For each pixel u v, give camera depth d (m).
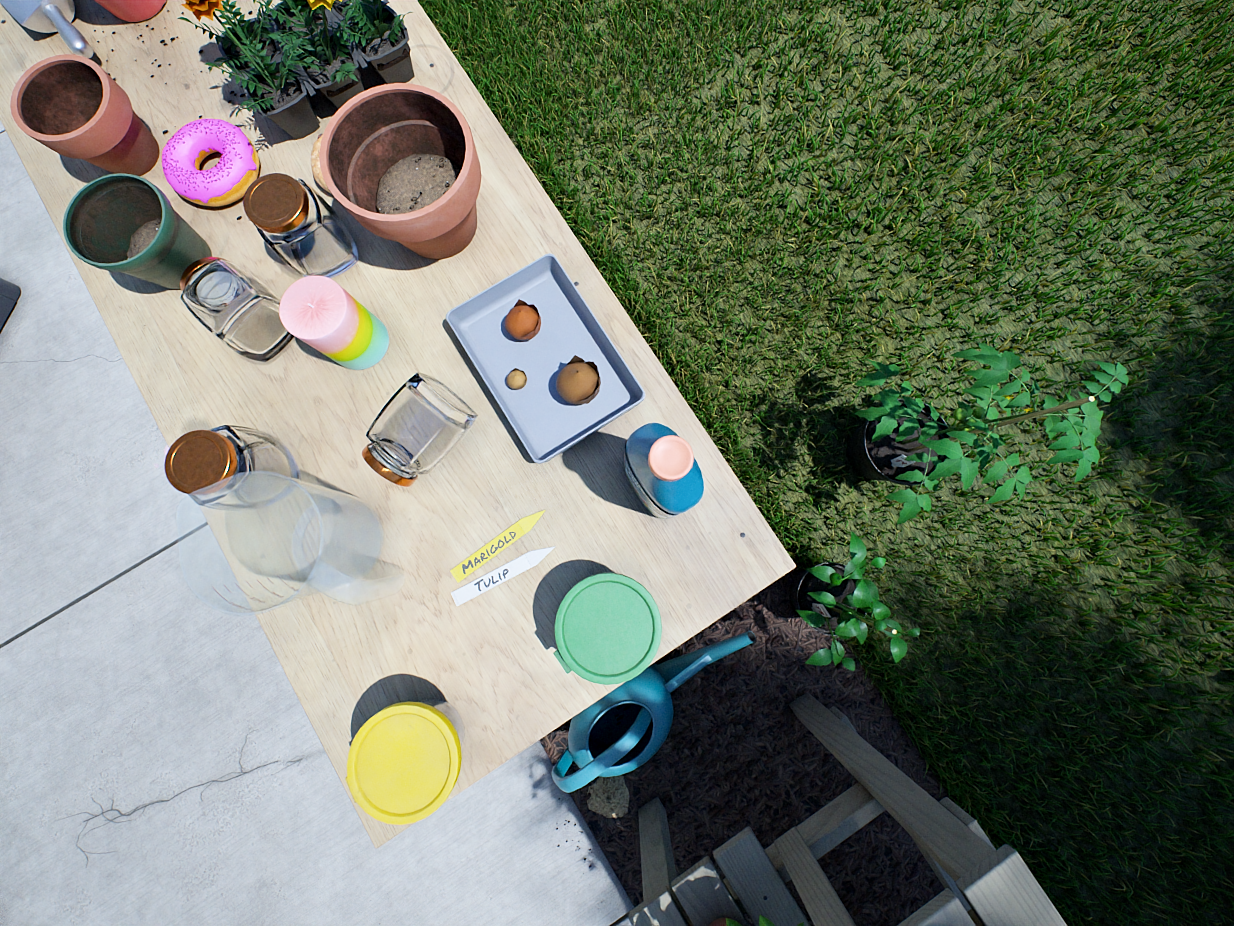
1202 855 1.261
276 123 0.648
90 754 1.343
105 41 0.707
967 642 1.362
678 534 0.611
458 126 0.567
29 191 1.577
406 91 0.555
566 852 1.313
